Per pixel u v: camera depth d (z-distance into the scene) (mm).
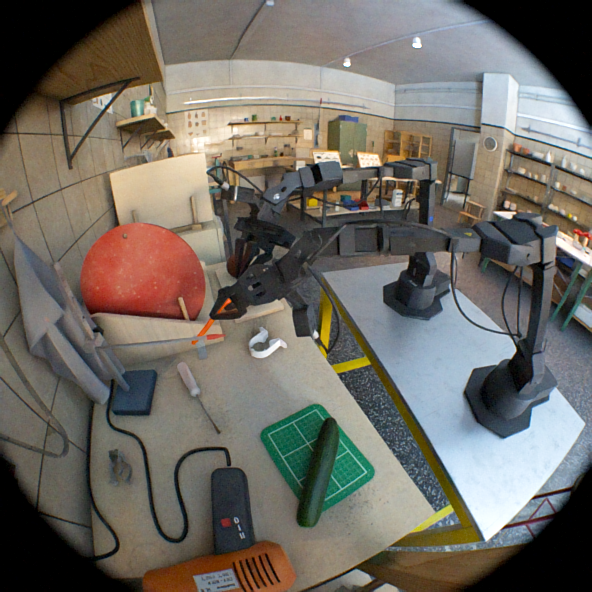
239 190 371
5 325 195
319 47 3064
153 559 183
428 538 345
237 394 461
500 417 385
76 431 303
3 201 167
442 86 3828
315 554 221
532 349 322
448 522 665
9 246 217
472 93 3272
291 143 5156
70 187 444
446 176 4950
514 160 3167
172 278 496
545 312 274
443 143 4610
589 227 2134
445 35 1758
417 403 461
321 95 4668
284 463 346
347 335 1725
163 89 3022
